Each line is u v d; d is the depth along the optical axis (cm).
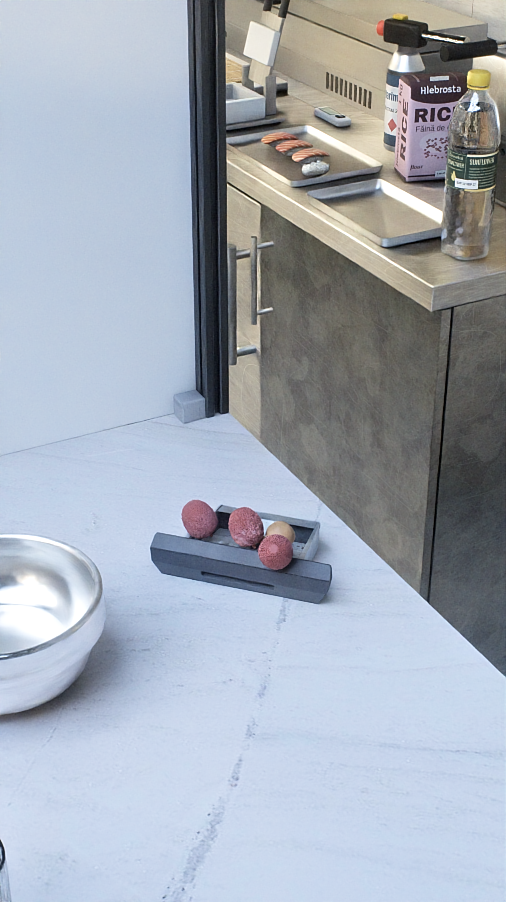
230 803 105.7
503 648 241.3
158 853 101.2
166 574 132.1
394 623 125.5
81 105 137.2
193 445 153.7
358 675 119.1
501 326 204.8
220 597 128.9
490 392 210.1
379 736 112.4
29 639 117.4
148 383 156.6
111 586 130.4
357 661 120.8
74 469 149.1
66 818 104.3
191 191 147.5
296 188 230.7
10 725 113.3
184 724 113.6
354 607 127.6
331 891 98.1
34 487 145.9
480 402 210.0
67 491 145.2
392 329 211.1
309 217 221.7
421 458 212.9
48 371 149.6
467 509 219.8
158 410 159.0
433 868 100.0
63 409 152.7
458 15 265.7
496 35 280.0
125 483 146.6
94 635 112.3
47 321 146.7
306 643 123.0
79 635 110.2
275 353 249.4
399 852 101.4
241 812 104.9
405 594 129.4
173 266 151.0
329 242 217.9
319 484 246.5
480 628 235.5
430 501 215.0
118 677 118.8
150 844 102.0
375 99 264.5
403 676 119.0
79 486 146.1
